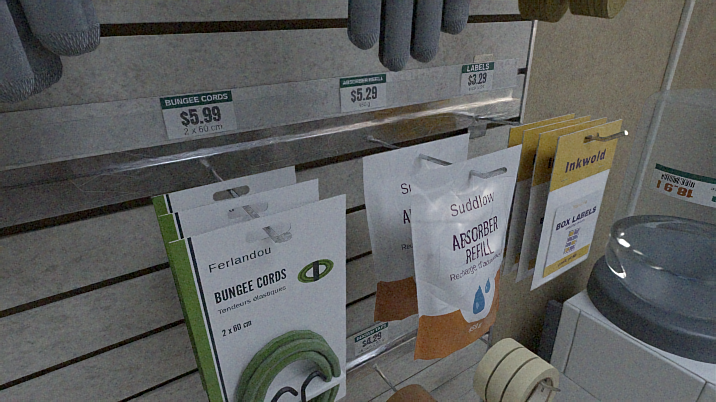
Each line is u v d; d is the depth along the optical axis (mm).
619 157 927
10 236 334
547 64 667
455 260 354
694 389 632
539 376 589
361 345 613
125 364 426
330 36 424
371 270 581
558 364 851
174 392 471
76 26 171
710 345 635
